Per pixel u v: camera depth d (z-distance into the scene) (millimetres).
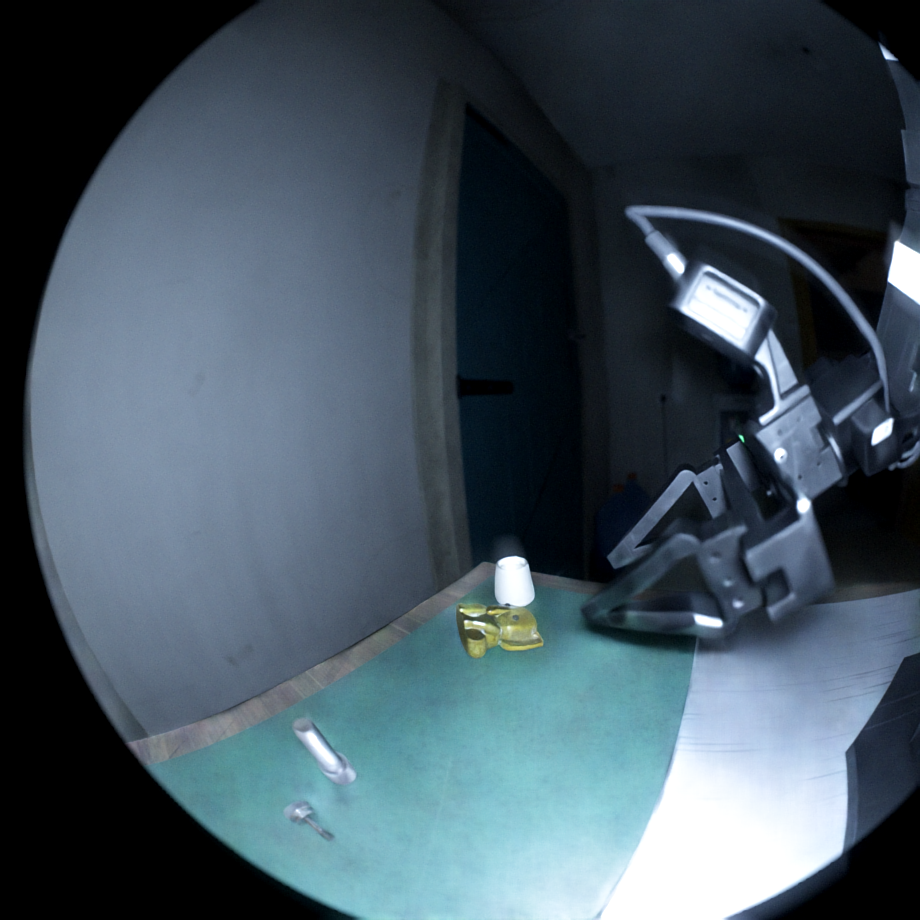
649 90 1209
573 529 1684
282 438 508
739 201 1789
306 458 557
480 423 983
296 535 523
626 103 1374
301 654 474
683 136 1633
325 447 599
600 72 1102
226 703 267
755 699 122
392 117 599
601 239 2303
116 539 168
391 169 657
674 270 142
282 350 498
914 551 1136
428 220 797
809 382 132
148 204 142
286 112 322
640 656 198
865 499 2257
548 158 1548
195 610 289
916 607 116
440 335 819
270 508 477
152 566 230
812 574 78
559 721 146
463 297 895
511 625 214
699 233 1981
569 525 1634
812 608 185
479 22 668
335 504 615
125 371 201
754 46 539
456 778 100
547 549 1413
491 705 159
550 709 156
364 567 668
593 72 1107
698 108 1282
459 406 898
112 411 181
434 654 207
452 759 114
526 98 1286
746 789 64
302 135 392
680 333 2161
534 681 182
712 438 2146
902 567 1068
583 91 1293
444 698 162
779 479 100
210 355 360
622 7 537
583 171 2134
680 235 2045
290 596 486
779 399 126
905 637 98
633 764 107
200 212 262
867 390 95
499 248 1061
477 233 931
